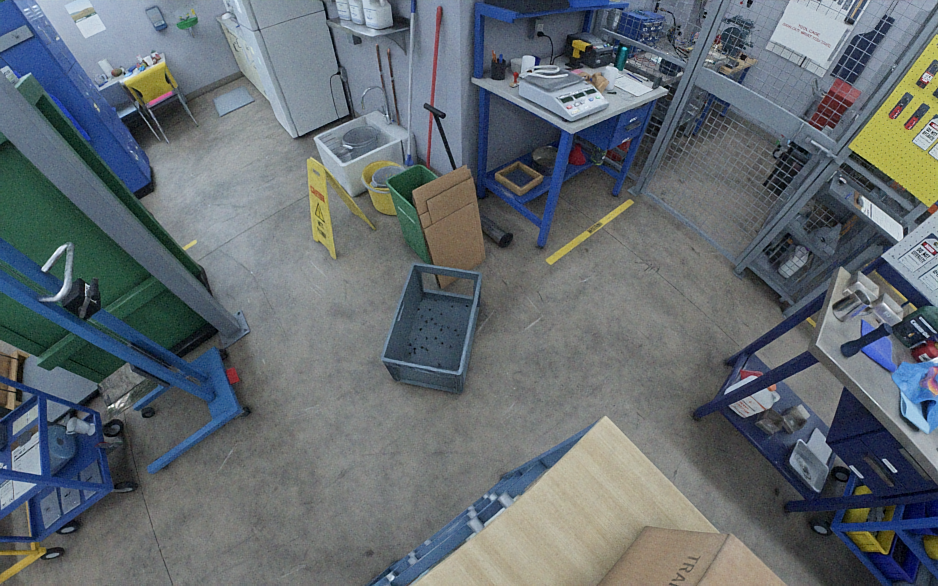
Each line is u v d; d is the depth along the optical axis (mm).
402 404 1663
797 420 1353
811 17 1004
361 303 1972
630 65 1980
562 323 1912
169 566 1149
